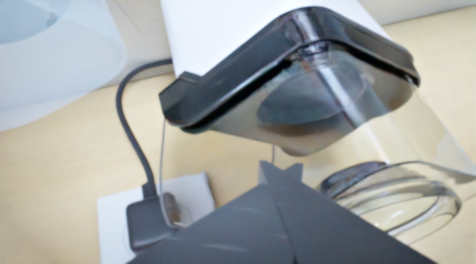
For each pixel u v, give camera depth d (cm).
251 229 6.7
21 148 43.6
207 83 25.5
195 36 28.7
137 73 46.4
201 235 6.4
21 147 43.7
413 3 51.1
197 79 25.9
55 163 42.1
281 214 7.3
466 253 33.9
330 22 23.7
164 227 33.8
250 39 24.5
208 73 25.5
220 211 7.3
